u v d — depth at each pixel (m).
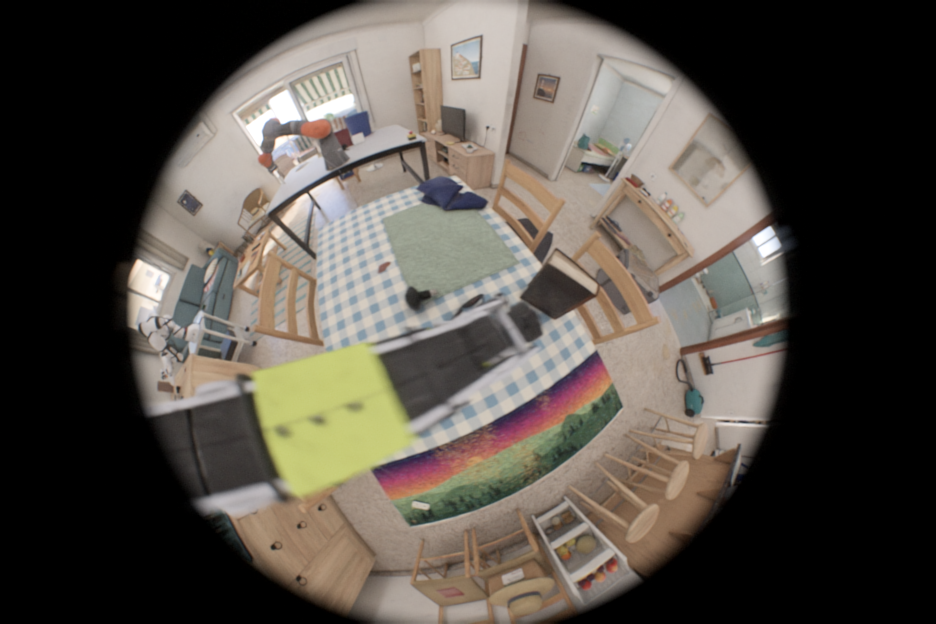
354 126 1.035
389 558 0.471
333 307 0.523
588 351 0.467
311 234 1.694
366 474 0.847
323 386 0.069
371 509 0.715
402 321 0.506
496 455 0.368
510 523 0.684
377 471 0.341
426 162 1.236
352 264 0.586
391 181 2.033
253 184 1.223
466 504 0.307
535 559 0.288
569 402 0.413
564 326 0.498
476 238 0.616
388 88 1.177
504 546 0.571
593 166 2.675
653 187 0.832
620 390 1.044
